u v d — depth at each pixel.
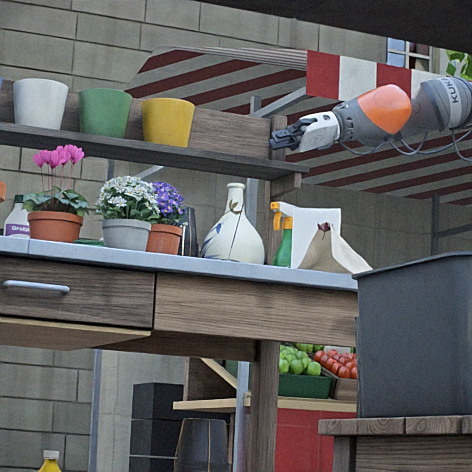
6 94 3.333
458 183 9.788
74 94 3.404
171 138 3.331
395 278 1.800
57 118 3.235
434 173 9.603
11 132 3.160
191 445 3.064
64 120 3.385
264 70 8.064
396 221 9.847
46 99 3.210
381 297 1.833
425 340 1.721
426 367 1.715
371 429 1.775
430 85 3.582
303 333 2.886
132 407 8.700
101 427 8.786
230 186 3.322
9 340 3.086
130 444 8.662
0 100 3.325
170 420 8.627
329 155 9.255
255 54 6.990
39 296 2.668
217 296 2.820
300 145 3.491
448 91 3.565
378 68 5.952
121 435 8.832
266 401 3.465
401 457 1.750
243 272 2.812
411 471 1.722
